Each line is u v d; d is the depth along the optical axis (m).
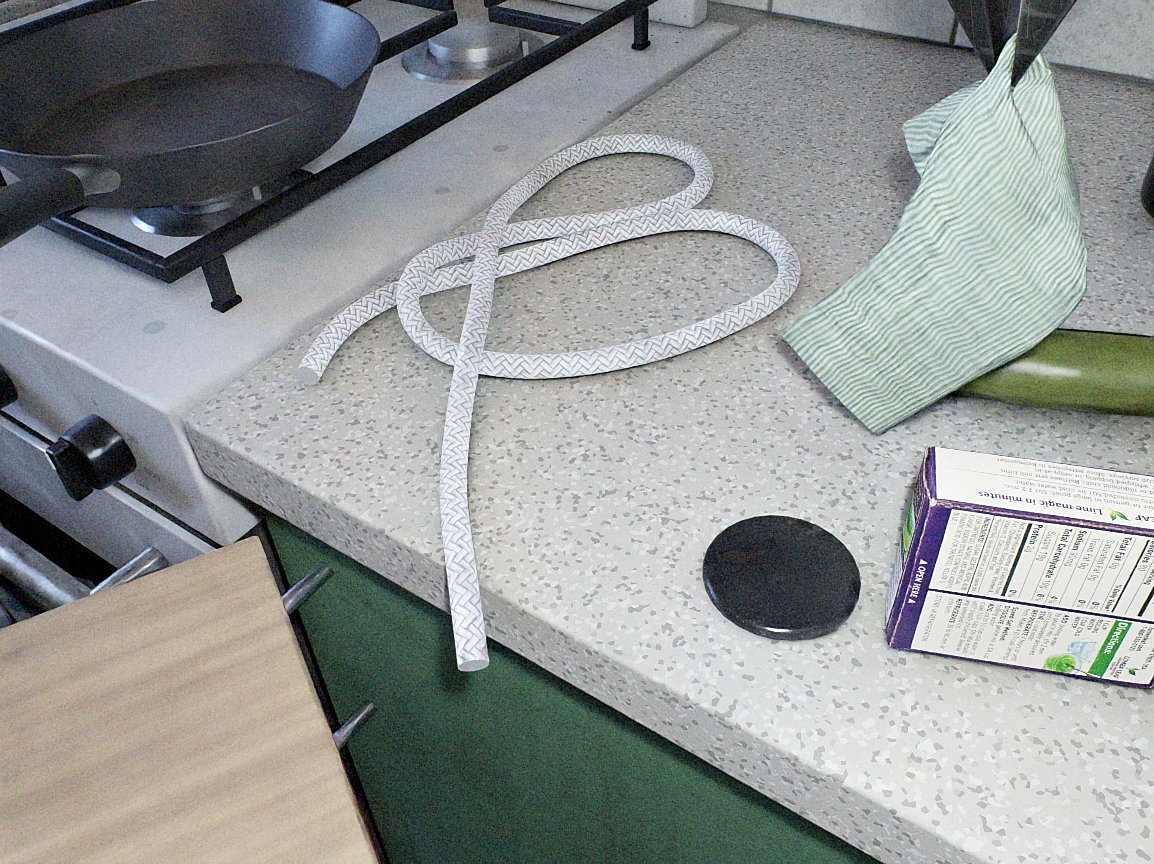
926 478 0.304
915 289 0.352
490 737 0.514
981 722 0.319
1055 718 0.319
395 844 0.748
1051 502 0.292
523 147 0.661
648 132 0.654
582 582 0.369
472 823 0.612
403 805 0.676
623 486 0.406
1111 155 0.603
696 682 0.334
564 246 0.533
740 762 0.337
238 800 0.326
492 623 0.386
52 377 0.534
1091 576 0.297
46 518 0.697
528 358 0.455
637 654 0.344
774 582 0.356
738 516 0.391
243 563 0.404
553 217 0.553
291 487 0.423
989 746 0.312
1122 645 0.313
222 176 0.517
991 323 0.345
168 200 0.522
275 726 0.346
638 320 0.494
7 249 0.587
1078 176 0.585
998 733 0.316
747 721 0.323
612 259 0.538
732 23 0.838
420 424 0.441
